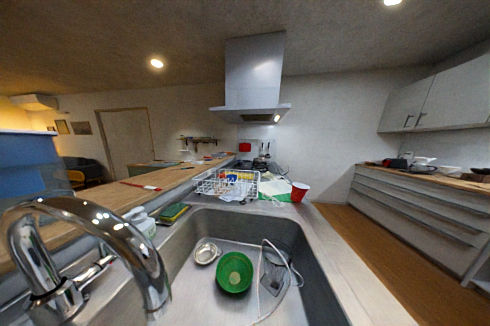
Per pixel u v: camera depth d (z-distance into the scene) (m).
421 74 1.289
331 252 0.304
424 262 0.921
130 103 2.041
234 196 0.581
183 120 1.937
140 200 0.349
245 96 1.065
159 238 0.337
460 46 1.025
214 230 0.512
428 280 0.798
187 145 2.032
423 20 0.818
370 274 0.253
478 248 0.713
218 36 0.966
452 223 0.793
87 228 0.097
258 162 1.497
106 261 0.226
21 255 0.144
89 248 0.267
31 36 0.995
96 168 2.421
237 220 0.483
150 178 0.534
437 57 1.156
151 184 0.460
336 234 0.365
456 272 0.783
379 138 1.503
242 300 0.314
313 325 0.262
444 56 1.142
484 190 0.696
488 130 0.919
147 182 0.481
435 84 1.009
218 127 1.857
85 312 0.189
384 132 1.440
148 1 0.733
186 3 0.740
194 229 0.475
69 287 0.178
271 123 1.690
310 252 0.318
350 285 0.233
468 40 0.966
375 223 1.372
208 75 1.529
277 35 0.915
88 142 2.447
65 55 1.211
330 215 1.513
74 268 0.238
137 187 0.427
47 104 2.229
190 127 1.945
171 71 1.456
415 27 0.867
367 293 0.221
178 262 0.381
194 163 0.884
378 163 1.574
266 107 0.989
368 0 0.710
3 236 0.132
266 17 0.815
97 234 0.097
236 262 0.397
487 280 0.724
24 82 1.796
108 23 0.874
